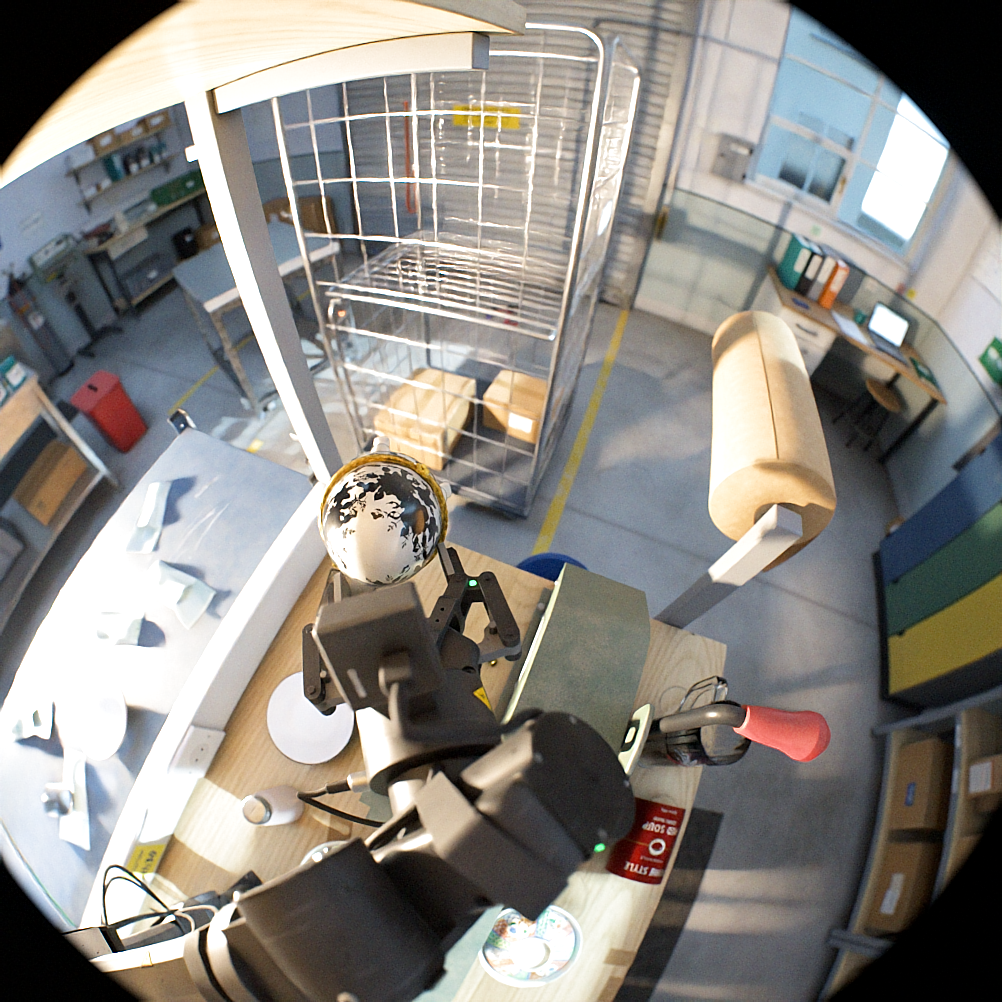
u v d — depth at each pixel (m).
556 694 0.395
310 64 0.150
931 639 1.063
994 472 0.858
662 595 1.613
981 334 1.138
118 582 0.573
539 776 0.116
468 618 0.633
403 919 0.091
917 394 1.832
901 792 0.880
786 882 0.915
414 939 0.086
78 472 1.614
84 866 0.292
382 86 1.939
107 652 0.502
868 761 1.137
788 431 0.384
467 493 1.654
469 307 0.963
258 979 0.066
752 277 2.246
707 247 2.245
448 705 0.183
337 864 0.095
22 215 1.448
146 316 2.963
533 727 0.136
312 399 0.497
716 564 0.501
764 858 0.993
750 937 0.807
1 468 1.915
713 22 0.978
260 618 0.529
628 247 2.462
